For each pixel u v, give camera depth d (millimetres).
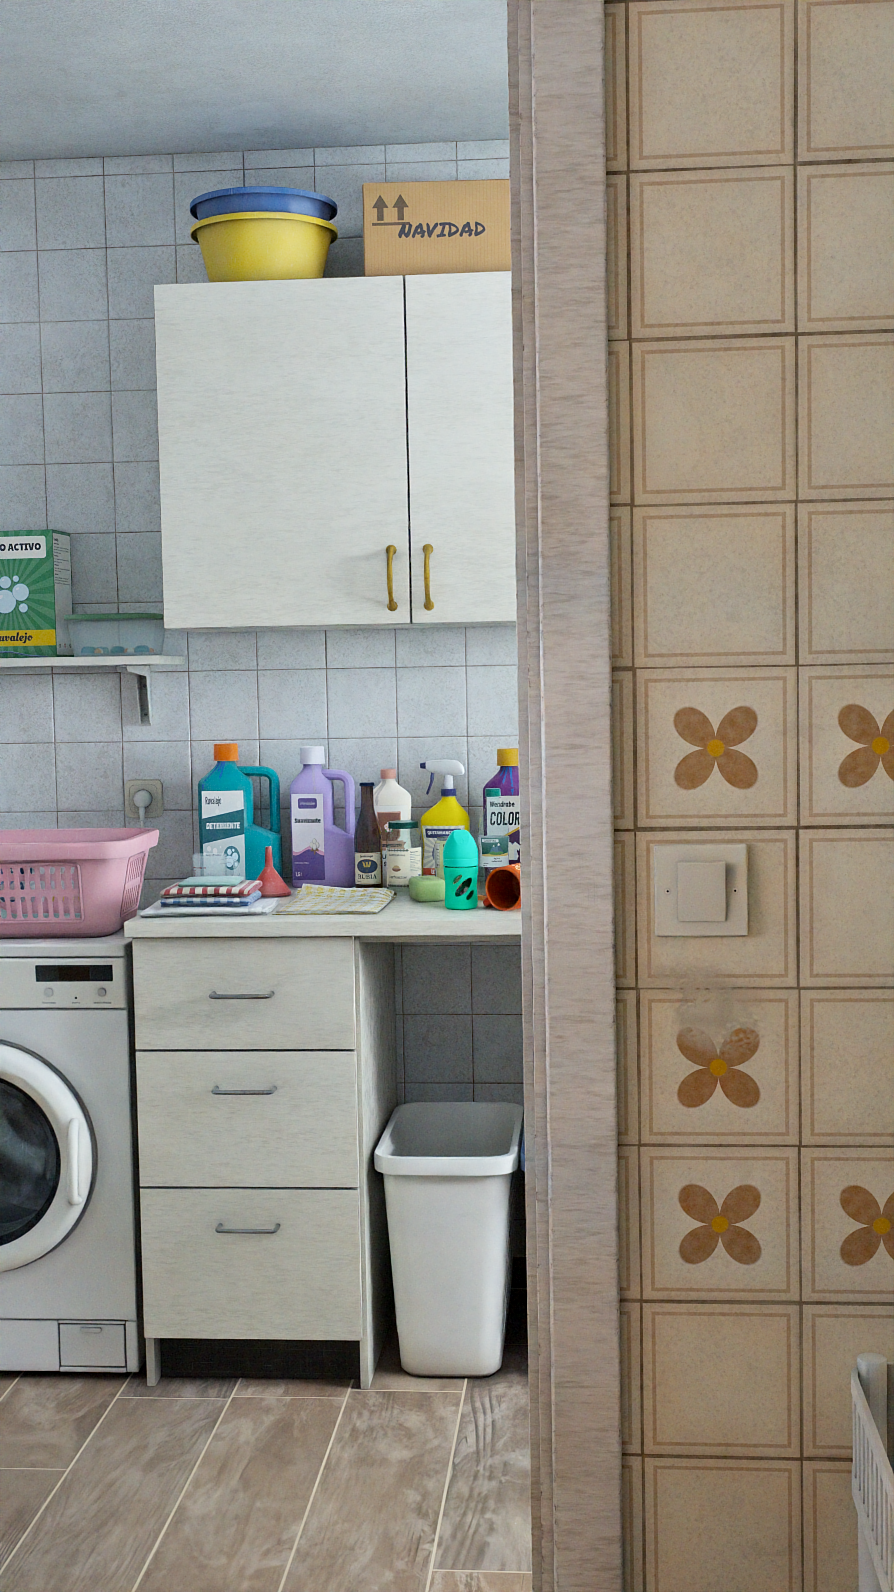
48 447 3840
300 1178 3305
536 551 1634
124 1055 3360
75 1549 2753
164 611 3530
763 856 1637
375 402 3465
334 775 3741
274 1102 3299
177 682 3854
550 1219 1668
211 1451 3091
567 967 1647
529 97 1605
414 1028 3864
